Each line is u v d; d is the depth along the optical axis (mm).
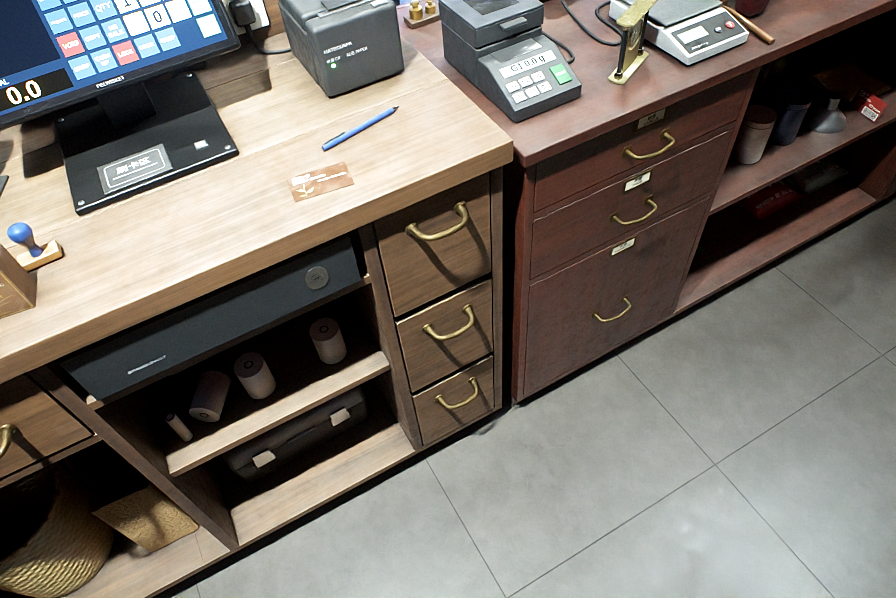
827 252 1878
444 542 1428
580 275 1284
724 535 1390
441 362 1246
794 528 1388
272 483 1443
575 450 1544
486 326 1238
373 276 971
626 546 1392
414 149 900
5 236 850
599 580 1352
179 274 779
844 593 1297
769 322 1736
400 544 1432
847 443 1501
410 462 1557
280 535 1465
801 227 1831
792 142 1509
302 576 1404
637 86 1024
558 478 1503
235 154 916
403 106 969
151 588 1314
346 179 868
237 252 796
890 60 1666
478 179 936
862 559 1336
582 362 1594
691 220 1362
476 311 1182
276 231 815
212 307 841
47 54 818
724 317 1758
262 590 1391
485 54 1000
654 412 1592
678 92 1011
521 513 1457
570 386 1657
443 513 1470
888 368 1618
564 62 1003
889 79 1640
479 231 1022
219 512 1320
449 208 948
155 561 1349
